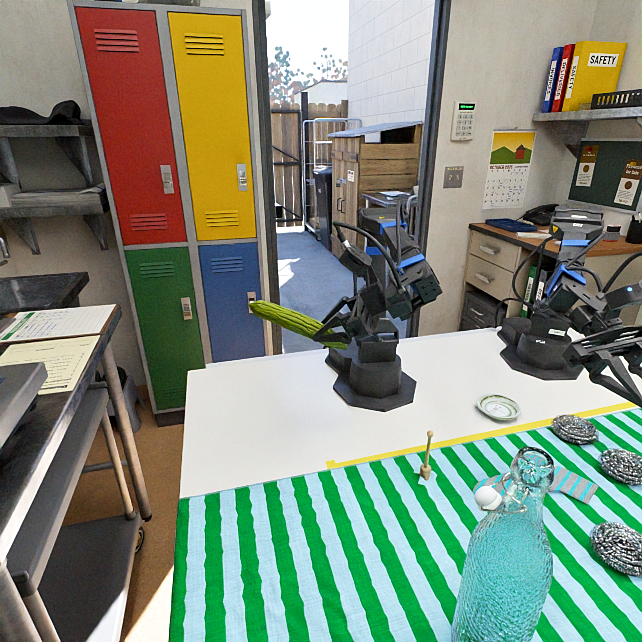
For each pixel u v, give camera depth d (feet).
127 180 5.480
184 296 6.282
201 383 3.589
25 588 2.362
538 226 7.694
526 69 7.165
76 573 4.181
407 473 2.606
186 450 2.825
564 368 3.718
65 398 2.842
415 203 11.441
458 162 7.537
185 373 6.794
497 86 7.161
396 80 14.539
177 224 5.849
